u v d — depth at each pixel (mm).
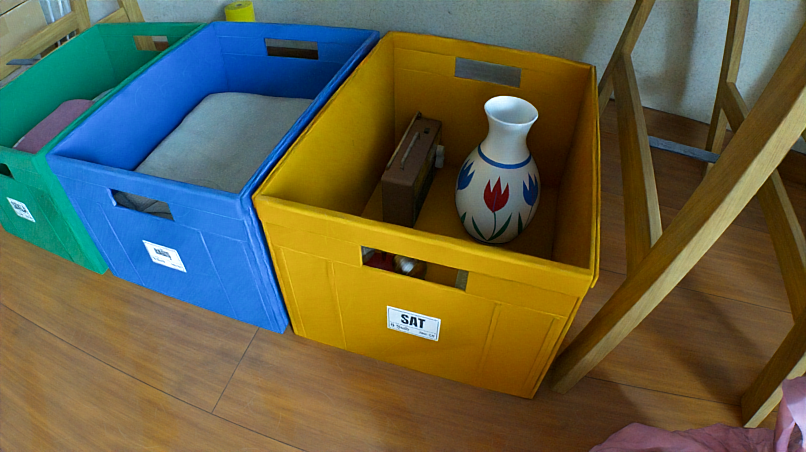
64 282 684
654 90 859
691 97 836
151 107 687
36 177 549
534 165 636
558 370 553
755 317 616
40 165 526
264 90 860
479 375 539
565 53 877
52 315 637
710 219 321
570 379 526
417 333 517
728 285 663
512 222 649
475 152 645
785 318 610
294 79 823
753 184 287
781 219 470
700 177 851
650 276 395
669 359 581
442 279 679
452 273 686
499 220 646
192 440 518
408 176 684
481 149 633
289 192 507
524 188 625
